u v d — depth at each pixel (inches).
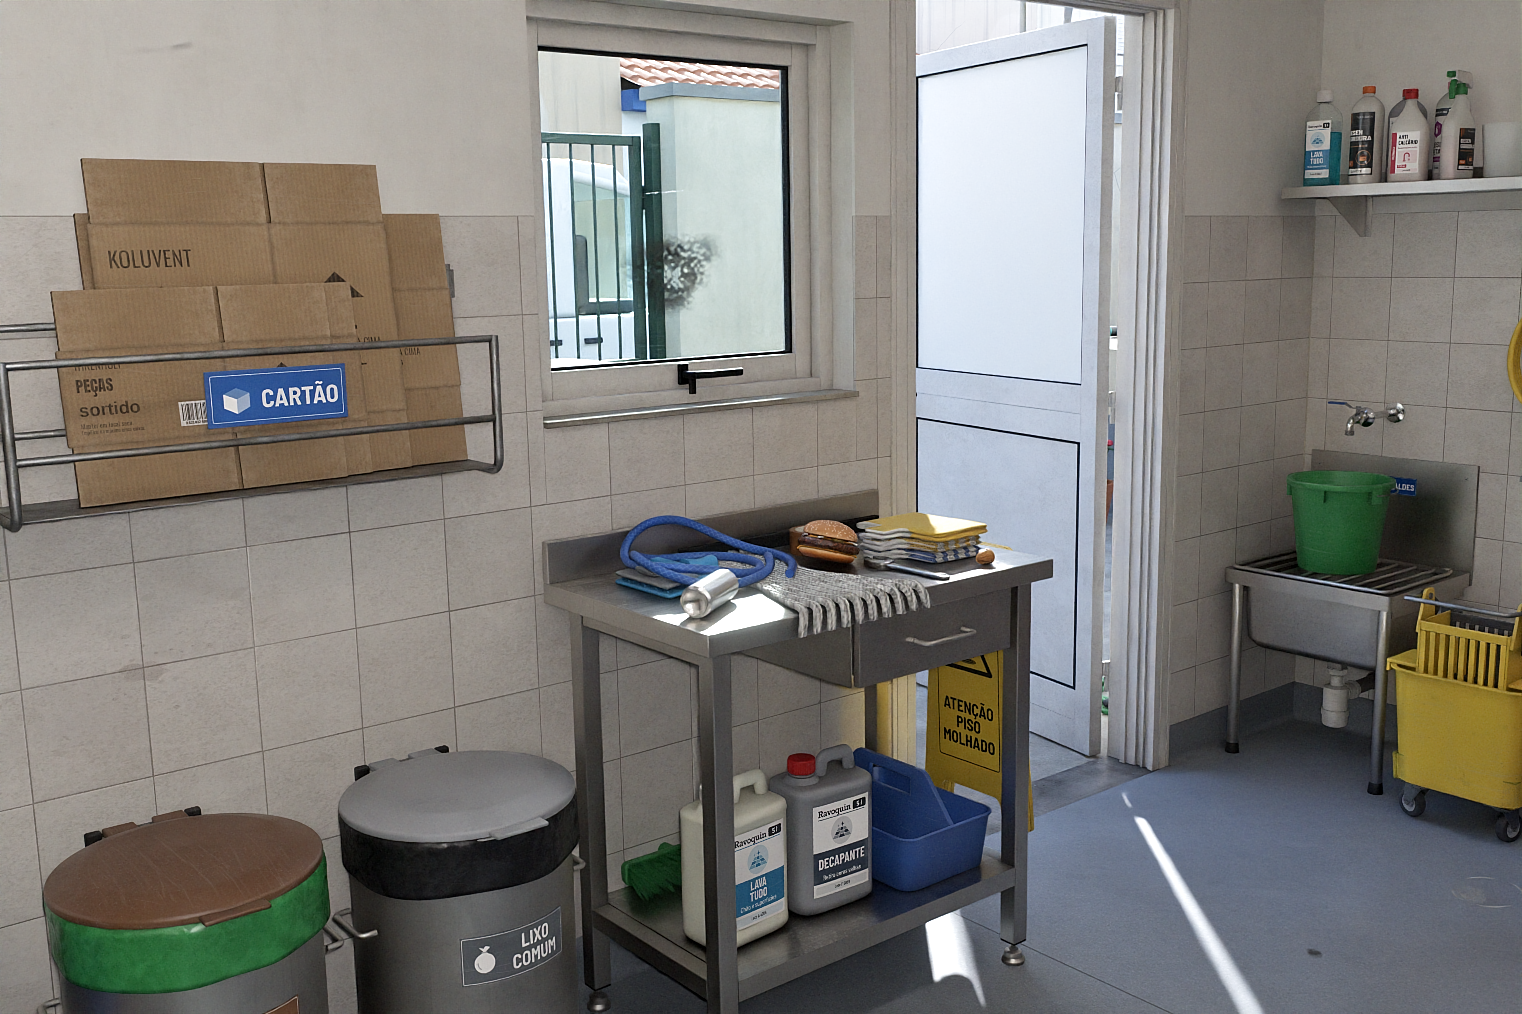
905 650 106.33
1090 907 129.29
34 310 85.60
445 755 98.28
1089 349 159.83
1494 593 159.04
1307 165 161.49
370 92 96.78
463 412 103.92
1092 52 154.92
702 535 116.69
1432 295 160.40
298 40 93.37
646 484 114.70
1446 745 141.83
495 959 88.96
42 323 85.59
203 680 94.51
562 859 92.00
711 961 99.32
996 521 177.76
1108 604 237.65
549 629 110.65
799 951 103.95
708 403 119.04
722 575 100.31
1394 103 161.10
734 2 114.43
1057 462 166.77
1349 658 155.80
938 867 114.30
